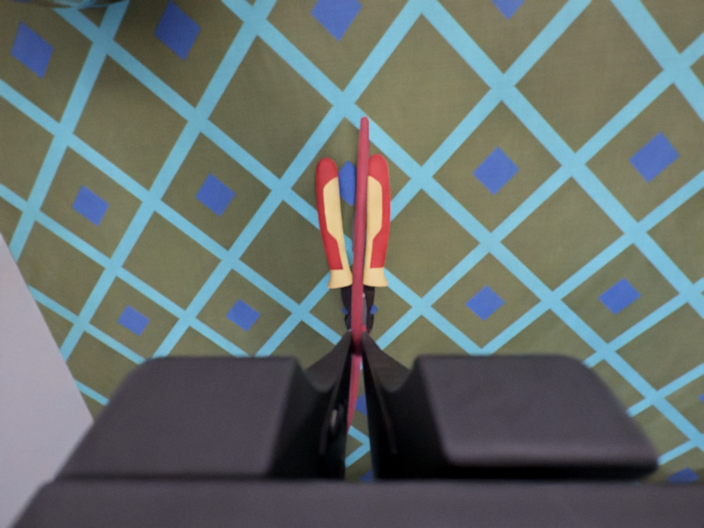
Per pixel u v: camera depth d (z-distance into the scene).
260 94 0.195
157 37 0.187
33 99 0.204
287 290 0.243
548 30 0.174
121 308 0.258
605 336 0.241
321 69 0.188
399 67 0.185
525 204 0.209
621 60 0.177
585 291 0.228
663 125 0.188
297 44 0.184
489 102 0.189
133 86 0.197
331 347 0.259
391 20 0.177
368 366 0.091
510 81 0.184
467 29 0.176
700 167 0.195
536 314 0.237
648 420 0.267
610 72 0.180
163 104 0.200
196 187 0.218
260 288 0.243
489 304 0.237
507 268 0.226
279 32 0.182
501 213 0.212
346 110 0.195
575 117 0.189
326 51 0.184
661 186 0.200
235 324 0.257
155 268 0.243
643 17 0.170
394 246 0.225
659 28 0.171
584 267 0.222
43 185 0.224
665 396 0.257
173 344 0.268
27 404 0.250
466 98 0.189
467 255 0.224
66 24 0.187
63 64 0.195
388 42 0.181
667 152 0.193
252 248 0.232
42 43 0.192
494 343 0.249
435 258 0.226
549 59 0.179
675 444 0.274
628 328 0.237
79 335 0.270
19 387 0.245
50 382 0.268
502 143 0.196
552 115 0.189
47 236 0.238
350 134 0.200
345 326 0.251
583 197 0.205
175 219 0.227
